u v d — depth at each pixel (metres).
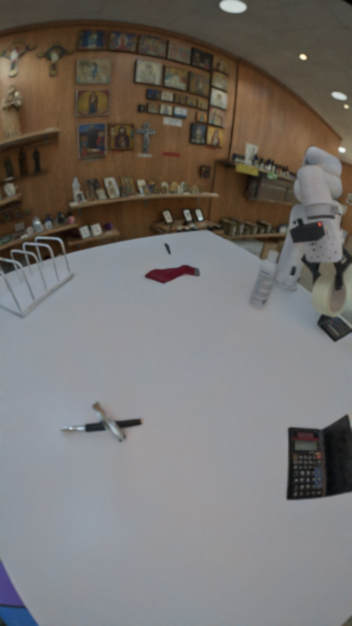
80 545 0.168
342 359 0.453
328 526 0.170
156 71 0.804
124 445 0.303
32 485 0.224
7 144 0.691
